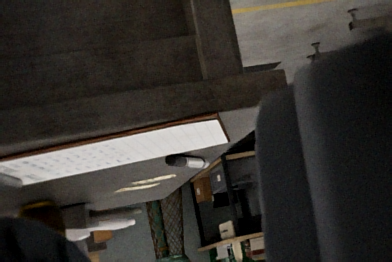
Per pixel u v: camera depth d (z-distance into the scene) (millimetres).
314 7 3864
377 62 52
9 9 959
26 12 962
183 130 951
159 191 1643
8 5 960
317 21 4116
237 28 3957
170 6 998
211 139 1063
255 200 8388
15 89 907
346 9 4006
